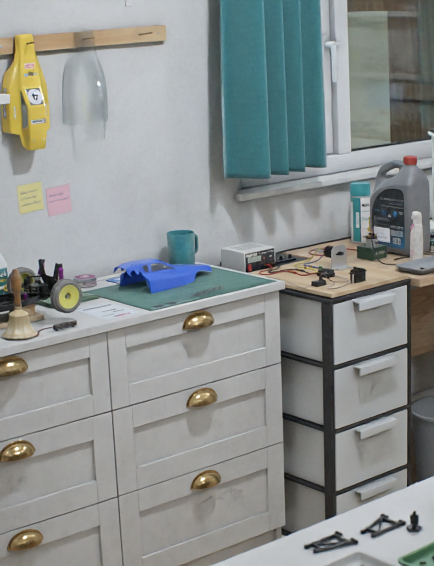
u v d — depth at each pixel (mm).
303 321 3587
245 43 3736
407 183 3900
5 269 3359
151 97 3709
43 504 3141
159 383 3320
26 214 3500
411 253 3863
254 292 3466
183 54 3759
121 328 3217
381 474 3720
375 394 3647
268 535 3702
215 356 3438
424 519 2055
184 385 3374
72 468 3192
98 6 3545
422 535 1995
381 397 3666
